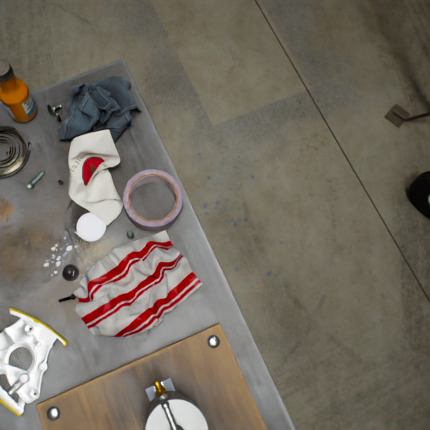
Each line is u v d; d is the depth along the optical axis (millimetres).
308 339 1596
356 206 1733
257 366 761
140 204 839
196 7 1982
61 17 1964
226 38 1939
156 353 748
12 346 765
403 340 1597
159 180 835
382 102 1858
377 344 1592
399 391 1550
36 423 735
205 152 1792
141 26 1953
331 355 1581
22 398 736
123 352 766
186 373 740
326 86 1877
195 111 1841
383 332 1604
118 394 730
